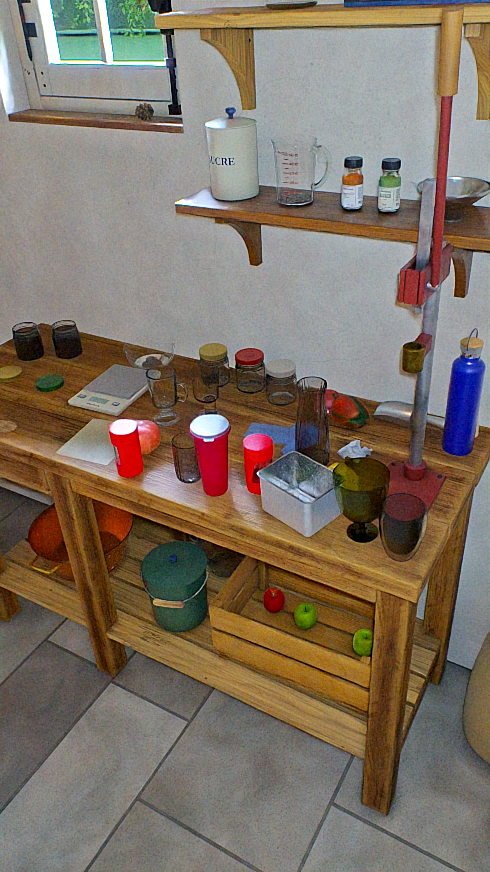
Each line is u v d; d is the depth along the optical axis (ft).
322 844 5.744
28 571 7.604
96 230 6.605
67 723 6.785
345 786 6.134
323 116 4.972
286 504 4.551
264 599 6.843
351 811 5.956
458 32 2.995
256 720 6.705
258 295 6.042
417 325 5.426
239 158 4.965
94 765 6.412
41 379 6.483
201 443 4.674
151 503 5.101
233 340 6.441
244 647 6.258
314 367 6.131
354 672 5.692
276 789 6.140
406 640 4.692
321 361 6.060
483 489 5.890
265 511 4.815
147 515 5.489
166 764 6.383
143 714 6.821
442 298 5.212
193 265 6.233
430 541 4.488
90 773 6.351
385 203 4.648
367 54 4.621
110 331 7.215
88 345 7.125
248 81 4.990
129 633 6.818
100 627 6.779
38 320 7.708
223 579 7.354
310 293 5.767
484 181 4.487
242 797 6.097
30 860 5.763
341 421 5.549
